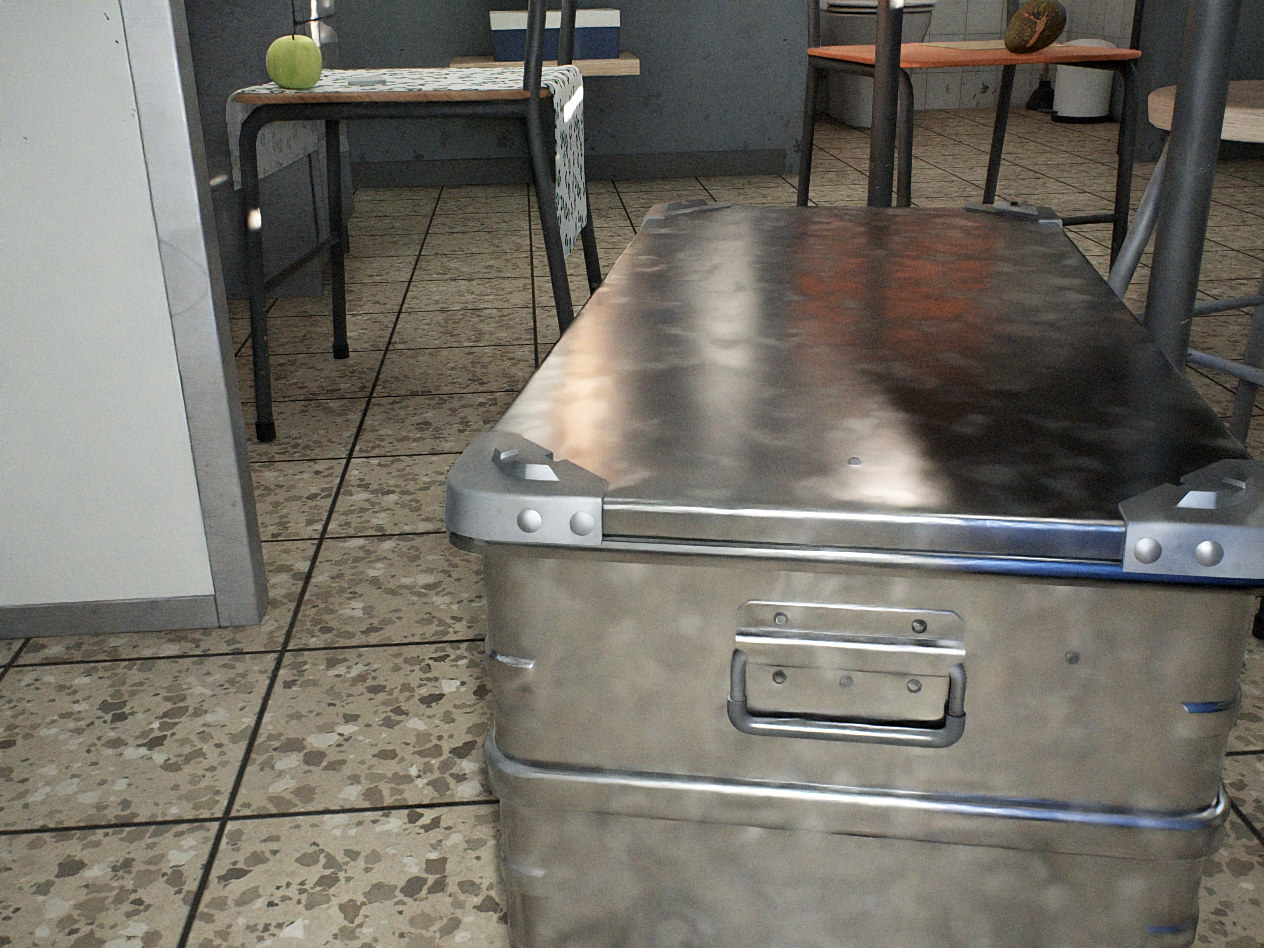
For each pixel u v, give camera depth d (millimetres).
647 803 669
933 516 580
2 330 1093
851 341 846
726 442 672
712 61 3621
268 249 2408
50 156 1042
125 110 1033
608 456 657
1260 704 1053
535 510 606
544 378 784
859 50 2066
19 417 1124
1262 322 1433
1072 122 4742
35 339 1098
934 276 1015
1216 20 908
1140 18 3784
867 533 587
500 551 616
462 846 903
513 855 711
